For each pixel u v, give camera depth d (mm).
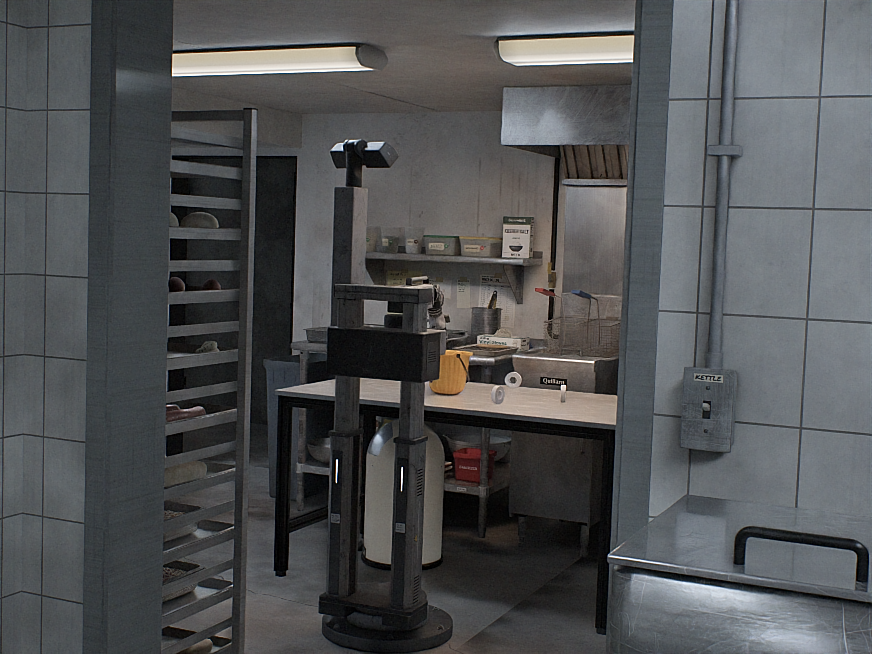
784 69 1616
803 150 1611
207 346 2988
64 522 2193
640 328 1710
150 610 2269
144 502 2233
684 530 1363
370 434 5649
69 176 2147
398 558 4120
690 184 1678
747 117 1640
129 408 2176
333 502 4214
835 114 1592
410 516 4106
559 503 5469
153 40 2173
